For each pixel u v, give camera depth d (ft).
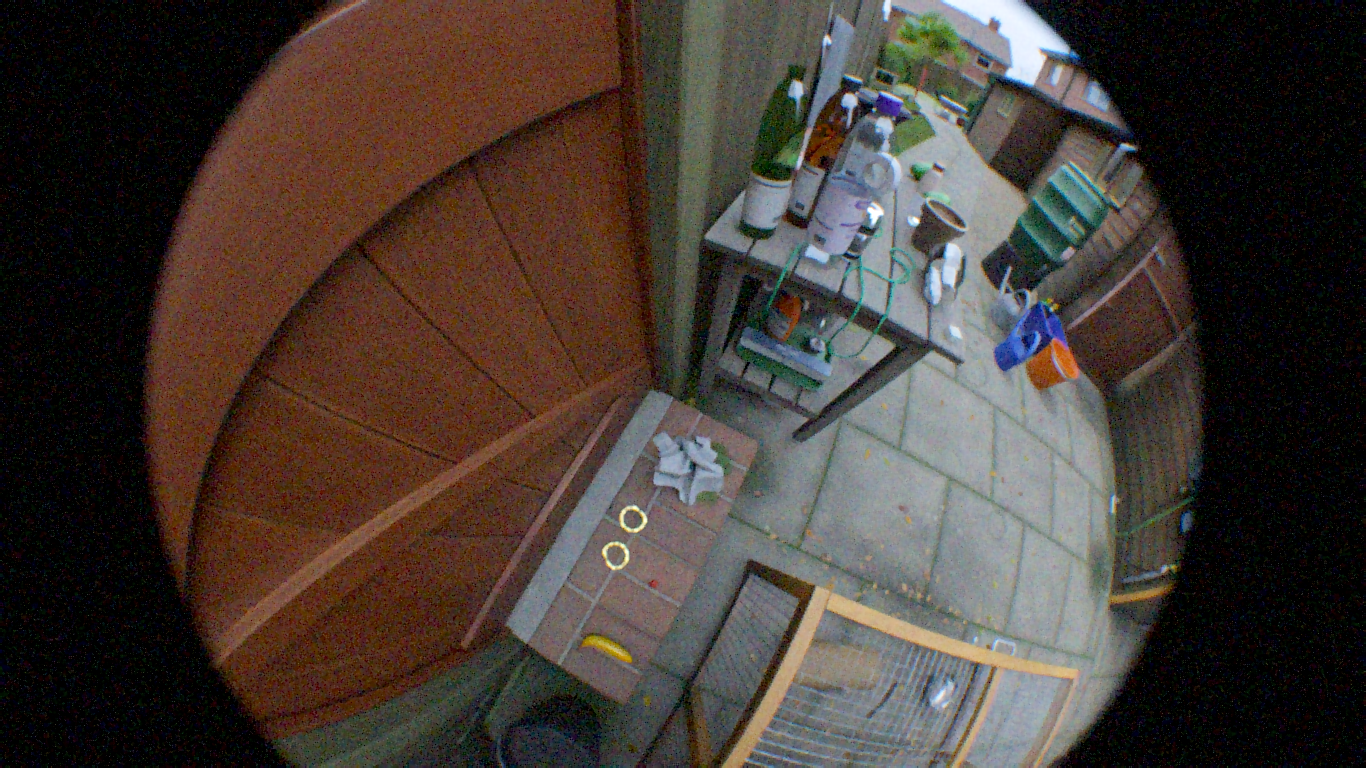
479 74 0.409
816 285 1.548
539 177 0.808
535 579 2.458
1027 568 2.779
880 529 3.167
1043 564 2.761
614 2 0.495
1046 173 7.485
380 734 0.610
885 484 3.400
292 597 0.416
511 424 1.306
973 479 3.406
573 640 2.256
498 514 1.506
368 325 0.559
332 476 0.575
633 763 2.075
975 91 21.025
